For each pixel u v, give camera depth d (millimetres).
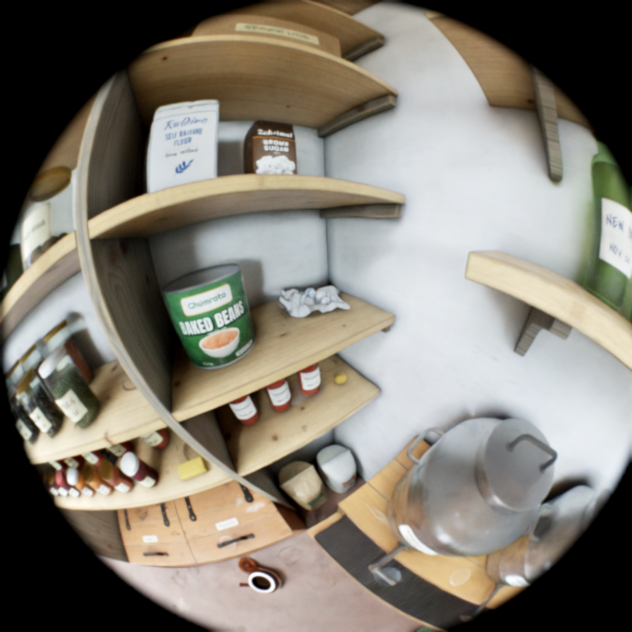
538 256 158
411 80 134
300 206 401
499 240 208
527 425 151
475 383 318
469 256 109
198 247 363
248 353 331
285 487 690
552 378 165
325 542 411
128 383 227
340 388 605
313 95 198
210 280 235
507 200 166
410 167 276
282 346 350
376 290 488
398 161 288
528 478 84
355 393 583
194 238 348
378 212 359
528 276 75
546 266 150
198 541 276
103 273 102
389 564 277
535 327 161
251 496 551
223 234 389
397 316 458
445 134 182
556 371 158
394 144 271
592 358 87
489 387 290
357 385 613
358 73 122
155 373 201
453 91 102
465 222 246
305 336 378
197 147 149
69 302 145
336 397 572
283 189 187
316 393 581
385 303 477
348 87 170
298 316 448
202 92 99
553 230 118
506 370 252
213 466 341
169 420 196
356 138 329
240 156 314
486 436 173
